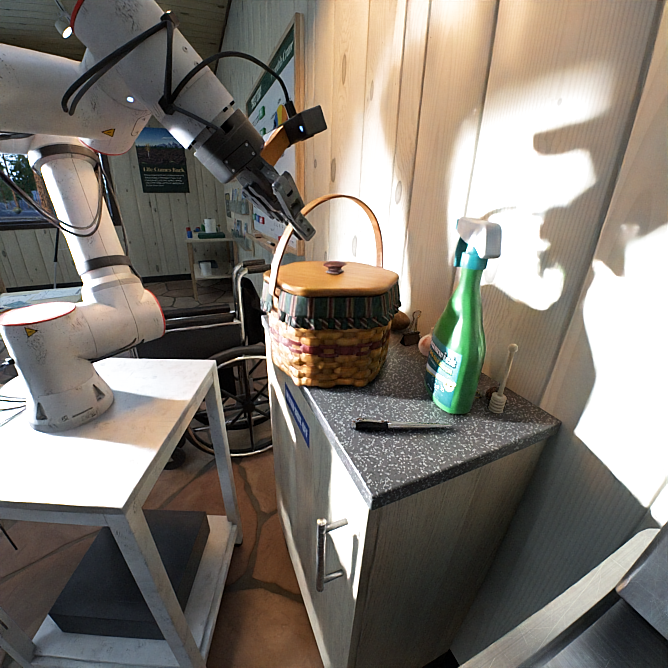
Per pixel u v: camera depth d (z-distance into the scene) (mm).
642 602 237
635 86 302
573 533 432
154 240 4297
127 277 612
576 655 252
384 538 378
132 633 702
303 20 1058
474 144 506
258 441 1584
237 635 844
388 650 566
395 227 746
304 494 639
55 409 530
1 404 602
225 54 287
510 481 460
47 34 2679
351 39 801
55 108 290
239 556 1053
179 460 1382
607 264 356
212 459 1461
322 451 474
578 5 333
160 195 4116
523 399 478
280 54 1283
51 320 494
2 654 750
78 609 685
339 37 856
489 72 462
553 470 453
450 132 548
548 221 414
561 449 438
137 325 615
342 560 456
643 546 297
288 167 1386
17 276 3820
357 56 787
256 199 403
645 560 234
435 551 455
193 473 1380
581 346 397
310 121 339
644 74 296
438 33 533
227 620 877
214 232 3588
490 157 482
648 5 276
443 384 436
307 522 651
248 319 1321
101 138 351
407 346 649
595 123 343
